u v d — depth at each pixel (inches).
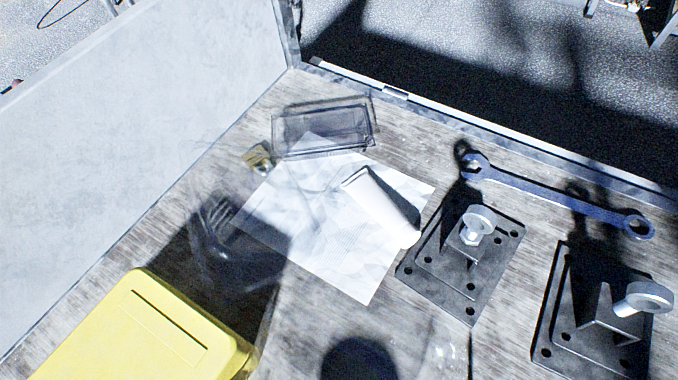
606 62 65.74
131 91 22.52
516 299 22.45
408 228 23.66
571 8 74.57
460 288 22.42
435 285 22.94
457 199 26.08
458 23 74.63
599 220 24.43
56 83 18.83
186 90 26.05
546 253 23.84
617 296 19.58
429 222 25.61
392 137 29.86
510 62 67.52
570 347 20.29
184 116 26.91
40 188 20.38
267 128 31.36
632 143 56.18
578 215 25.08
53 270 23.21
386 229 24.60
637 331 18.62
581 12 73.66
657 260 23.09
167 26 22.71
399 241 23.81
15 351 22.97
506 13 75.23
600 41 68.76
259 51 30.78
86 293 24.66
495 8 76.37
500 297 22.58
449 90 64.87
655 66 64.36
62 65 18.78
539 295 22.48
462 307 22.13
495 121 60.40
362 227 25.74
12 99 17.62
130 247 26.26
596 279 22.12
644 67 64.42
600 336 20.47
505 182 26.42
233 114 31.38
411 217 25.88
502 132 29.89
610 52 67.02
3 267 20.51
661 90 61.36
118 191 24.82
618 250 23.60
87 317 18.95
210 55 26.54
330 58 71.74
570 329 20.77
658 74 63.31
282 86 33.99
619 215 24.41
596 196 25.74
